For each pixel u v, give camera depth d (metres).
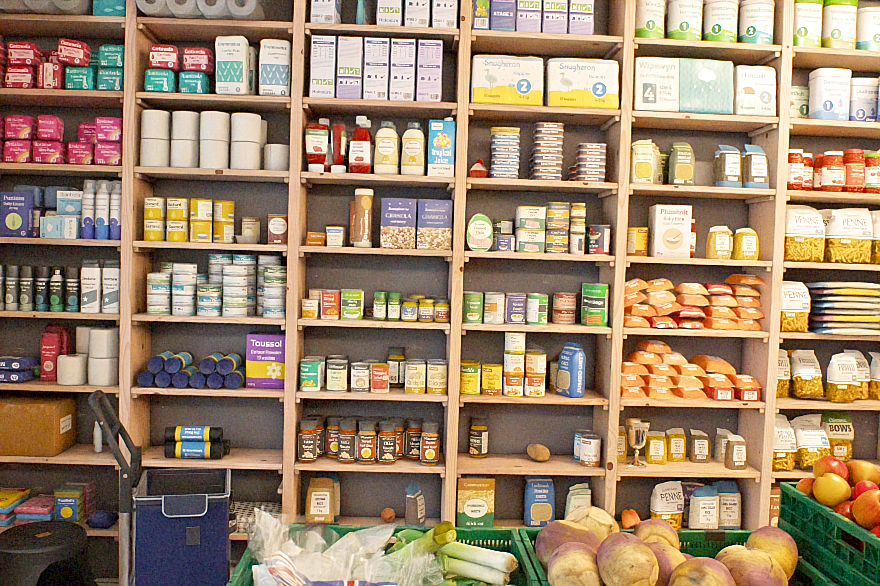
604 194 2.908
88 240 2.724
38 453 2.760
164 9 2.677
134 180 2.734
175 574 2.414
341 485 3.027
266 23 2.713
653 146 2.903
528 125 2.989
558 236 2.804
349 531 1.818
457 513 2.832
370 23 2.947
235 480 3.010
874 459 3.104
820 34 2.811
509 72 2.755
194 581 2.429
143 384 2.765
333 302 2.786
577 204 2.809
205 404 2.991
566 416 3.049
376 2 2.944
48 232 2.717
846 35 2.803
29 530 2.625
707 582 1.488
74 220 2.719
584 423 3.054
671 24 2.814
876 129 2.847
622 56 2.774
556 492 3.062
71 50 2.697
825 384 3.086
